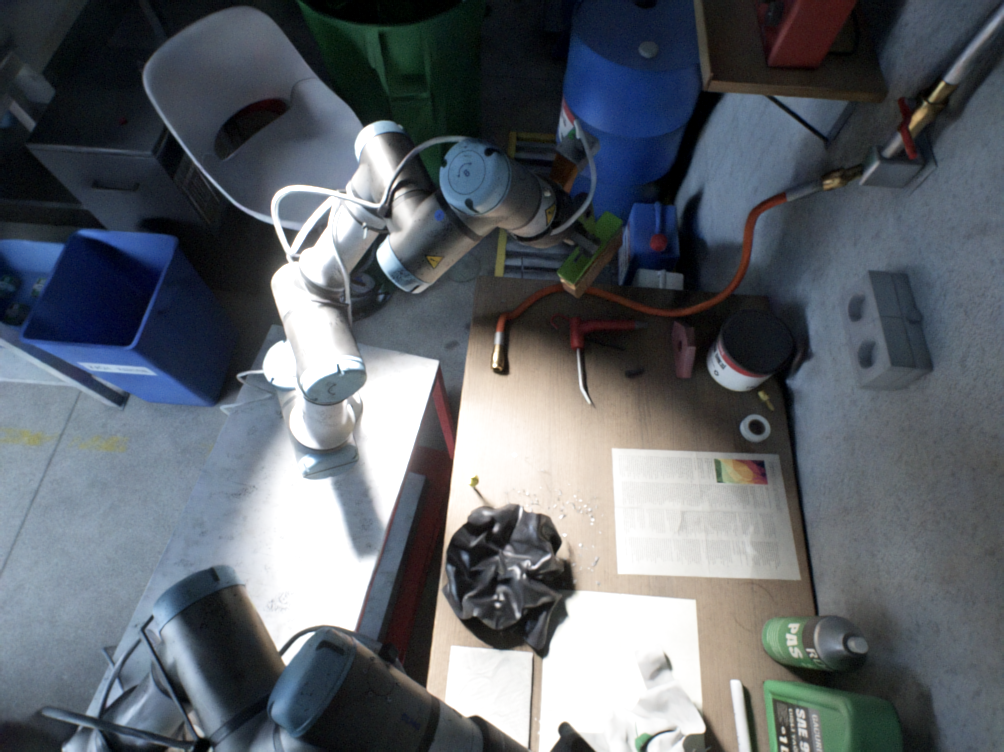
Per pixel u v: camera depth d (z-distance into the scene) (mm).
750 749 767
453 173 474
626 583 869
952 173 658
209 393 1824
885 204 778
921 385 682
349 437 817
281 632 879
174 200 1566
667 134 1540
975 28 639
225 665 386
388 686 357
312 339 629
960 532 607
